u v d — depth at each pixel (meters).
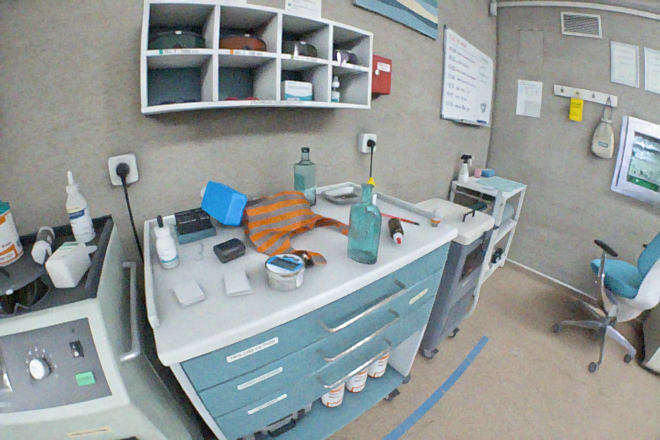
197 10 0.476
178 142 0.686
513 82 1.691
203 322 0.358
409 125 1.279
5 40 0.236
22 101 0.347
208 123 0.723
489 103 1.807
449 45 1.278
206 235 0.619
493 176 1.989
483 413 0.875
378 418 0.931
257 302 0.415
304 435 0.741
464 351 1.261
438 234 0.679
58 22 0.335
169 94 0.617
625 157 1.057
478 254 1.077
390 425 0.893
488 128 1.934
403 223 0.745
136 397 0.299
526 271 1.919
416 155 1.392
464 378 1.089
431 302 0.799
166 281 0.443
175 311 0.372
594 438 0.514
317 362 0.518
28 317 0.224
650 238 0.967
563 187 1.557
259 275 0.489
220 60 0.587
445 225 0.737
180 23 0.537
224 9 0.499
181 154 0.703
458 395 0.998
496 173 2.031
